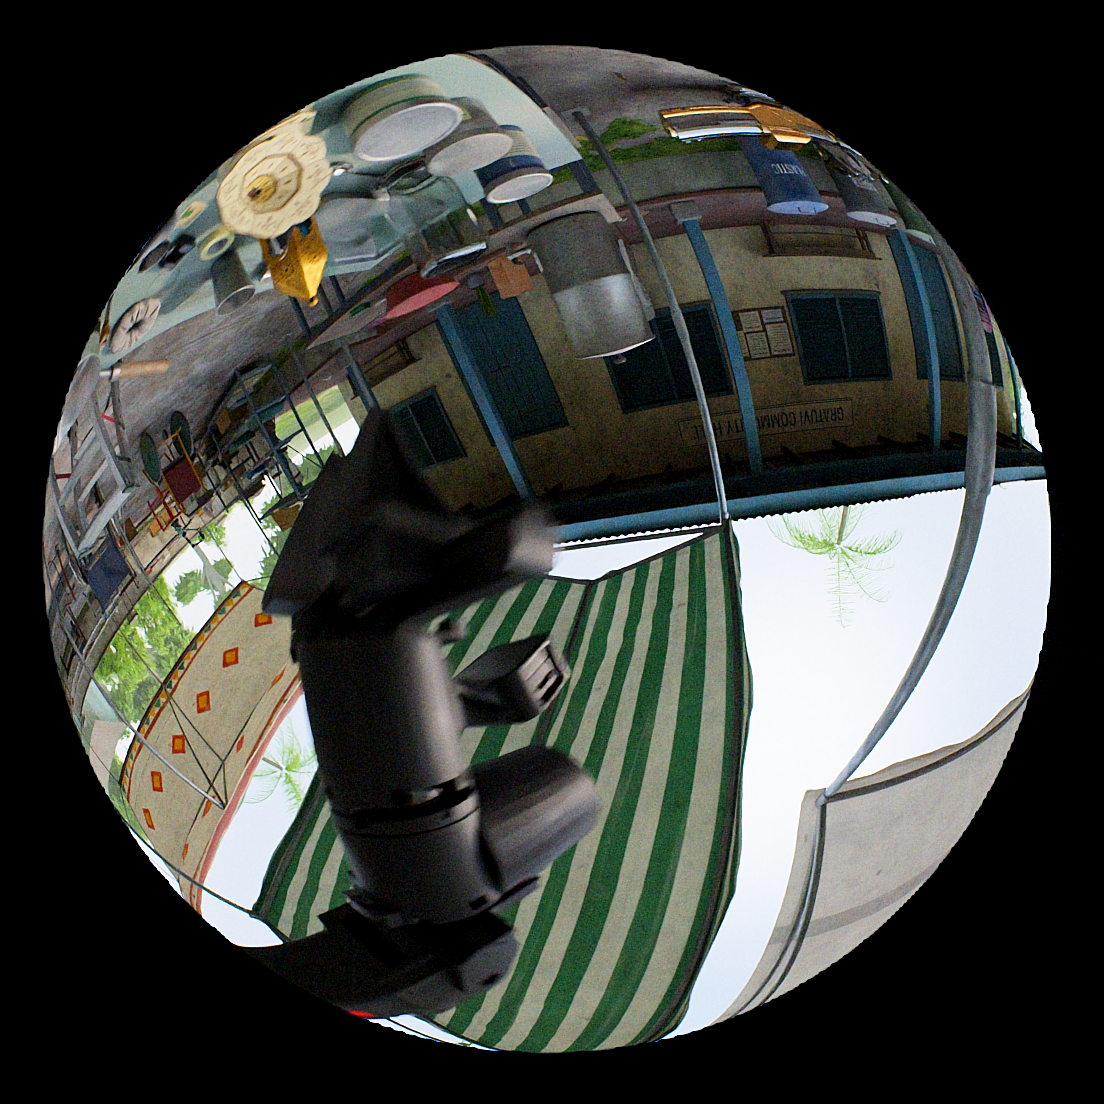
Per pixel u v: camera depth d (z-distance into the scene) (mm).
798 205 1051
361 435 127
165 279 166
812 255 2471
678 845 866
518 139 296
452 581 107
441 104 121
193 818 2271
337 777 90
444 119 152
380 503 92
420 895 77
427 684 115
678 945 557
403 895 76
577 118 797
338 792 89
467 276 2570
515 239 794
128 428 1236
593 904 802
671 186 1583
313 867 1056
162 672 10357
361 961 59
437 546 104
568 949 671
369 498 123
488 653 206
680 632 1666
